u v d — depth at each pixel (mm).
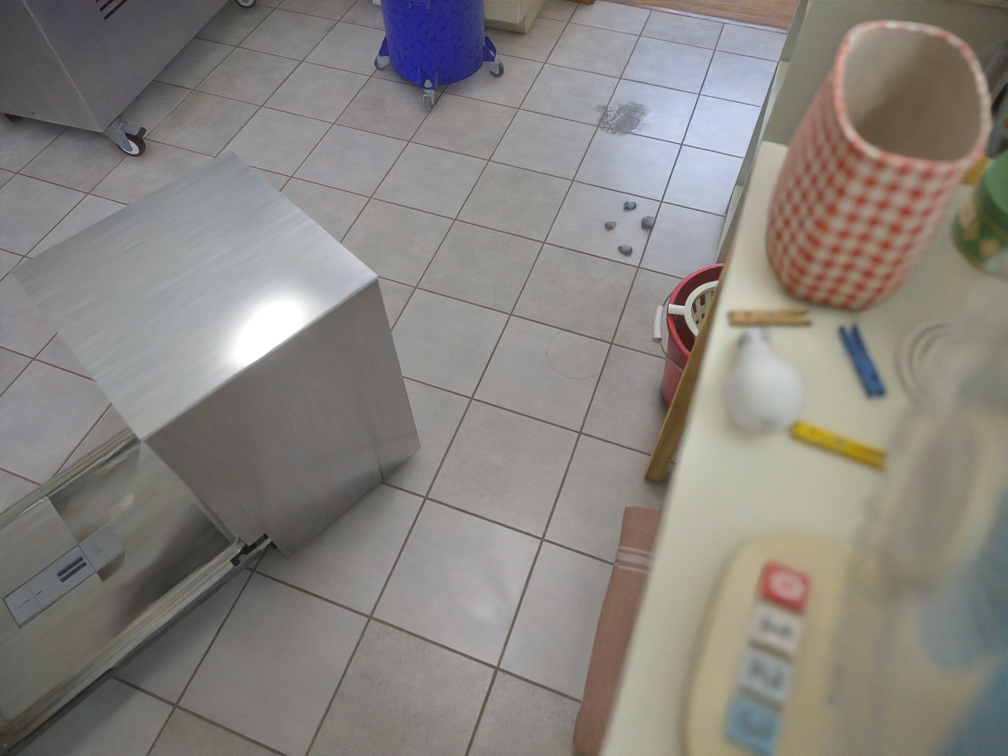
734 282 634
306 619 1248
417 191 1867
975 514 198
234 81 2157
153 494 1241
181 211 1039
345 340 1002
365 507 1366
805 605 434
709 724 406
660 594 479
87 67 1742
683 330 1455
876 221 524
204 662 1210
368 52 2233
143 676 1199
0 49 1687
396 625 1240
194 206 1044
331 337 973
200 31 2315
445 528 1339
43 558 1179
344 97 2103
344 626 1241
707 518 509
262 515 1133
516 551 1312
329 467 1195
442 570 1294
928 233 531
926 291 624
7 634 1110
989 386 225
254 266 975
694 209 1815
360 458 1257
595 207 1822
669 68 2160
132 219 1031
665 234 1764
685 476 528
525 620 1241
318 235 1007
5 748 1022
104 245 1002
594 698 924
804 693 412
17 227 1815
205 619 1251
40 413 1498
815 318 609
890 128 654
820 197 540
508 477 1397
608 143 1965
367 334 1032
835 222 535
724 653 428
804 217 564
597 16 2329
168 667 1207
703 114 2030
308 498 1209
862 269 558
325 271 968
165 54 1987
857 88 632
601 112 2043
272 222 1023
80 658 1088
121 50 1832
